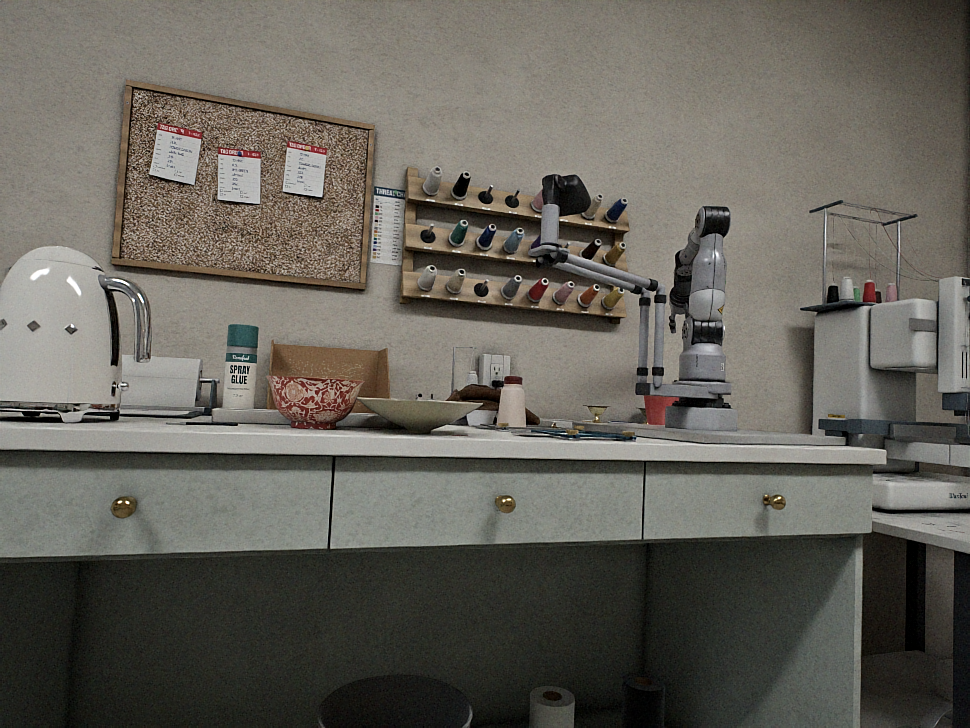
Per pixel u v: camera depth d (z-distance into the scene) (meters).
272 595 1.485
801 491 1.101
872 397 1.790
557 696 1.408
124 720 1.379
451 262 1.664
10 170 1.355
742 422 1.946
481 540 0.912
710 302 1.274
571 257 1.130
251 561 1.472
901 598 2.131
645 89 1.874
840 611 1.185
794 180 2.044
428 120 1.657
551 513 0.949
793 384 2.015
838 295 1.939
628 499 0.991
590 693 1.739
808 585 1.259
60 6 1.396
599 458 0.961
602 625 1.757
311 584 1.513
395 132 1.628
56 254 0.848
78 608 1.359
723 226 1.264
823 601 1.222
